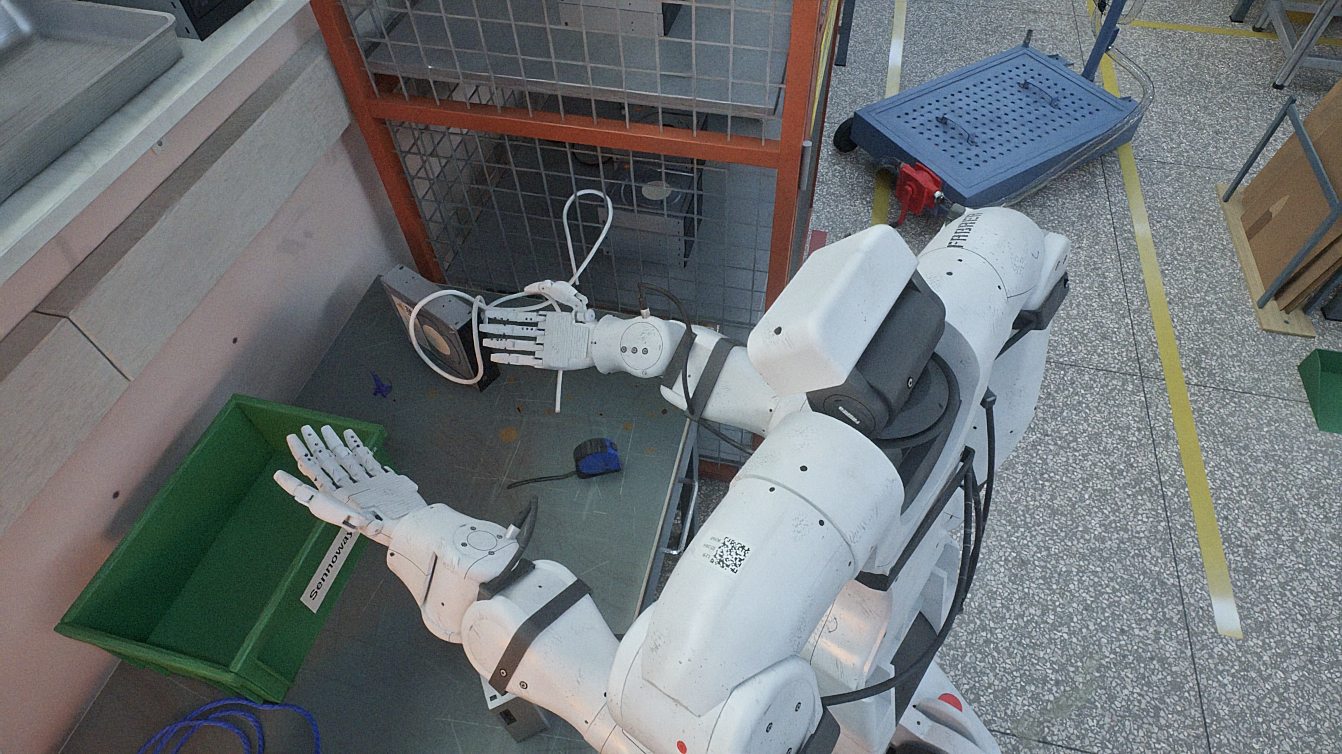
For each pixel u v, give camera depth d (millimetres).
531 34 1198
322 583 928
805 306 493
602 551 1006
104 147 613
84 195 590
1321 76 3012
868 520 487
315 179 1229
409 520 751
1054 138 2488
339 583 965
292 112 1088
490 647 686
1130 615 1692
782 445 508
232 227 1013
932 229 2483
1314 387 2027
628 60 1147
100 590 858
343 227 1321
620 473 1079
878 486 495
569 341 1028
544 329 1056
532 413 1145
